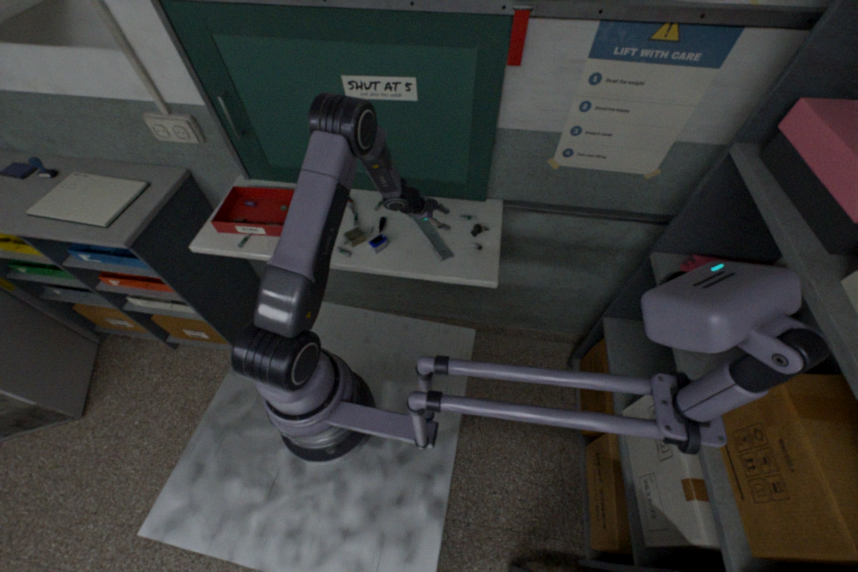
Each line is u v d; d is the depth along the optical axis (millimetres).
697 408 328
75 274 1415
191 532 706
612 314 1437
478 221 1184
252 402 851
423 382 469
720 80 858
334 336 947
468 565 1418
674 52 826
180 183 1326
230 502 735
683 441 345
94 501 1560
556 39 843
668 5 739
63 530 1501
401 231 1162
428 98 976
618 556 1333
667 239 1082
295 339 514
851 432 614
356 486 748
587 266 1455
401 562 675
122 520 1518
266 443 798
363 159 643
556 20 814
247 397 858
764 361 257
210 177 1381
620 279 1488
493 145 1087
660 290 297
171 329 1804
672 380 373
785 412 653
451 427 813
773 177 748
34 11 978
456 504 1536
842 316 559
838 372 876
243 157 1237
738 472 743
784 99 737
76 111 1227
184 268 1406
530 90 944
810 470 598
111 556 1449
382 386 869
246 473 765
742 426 745
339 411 645
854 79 691
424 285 1744
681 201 1143
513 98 967
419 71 923
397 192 772
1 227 1184
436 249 1079
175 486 752
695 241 1072
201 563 1432
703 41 802
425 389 490
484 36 834
